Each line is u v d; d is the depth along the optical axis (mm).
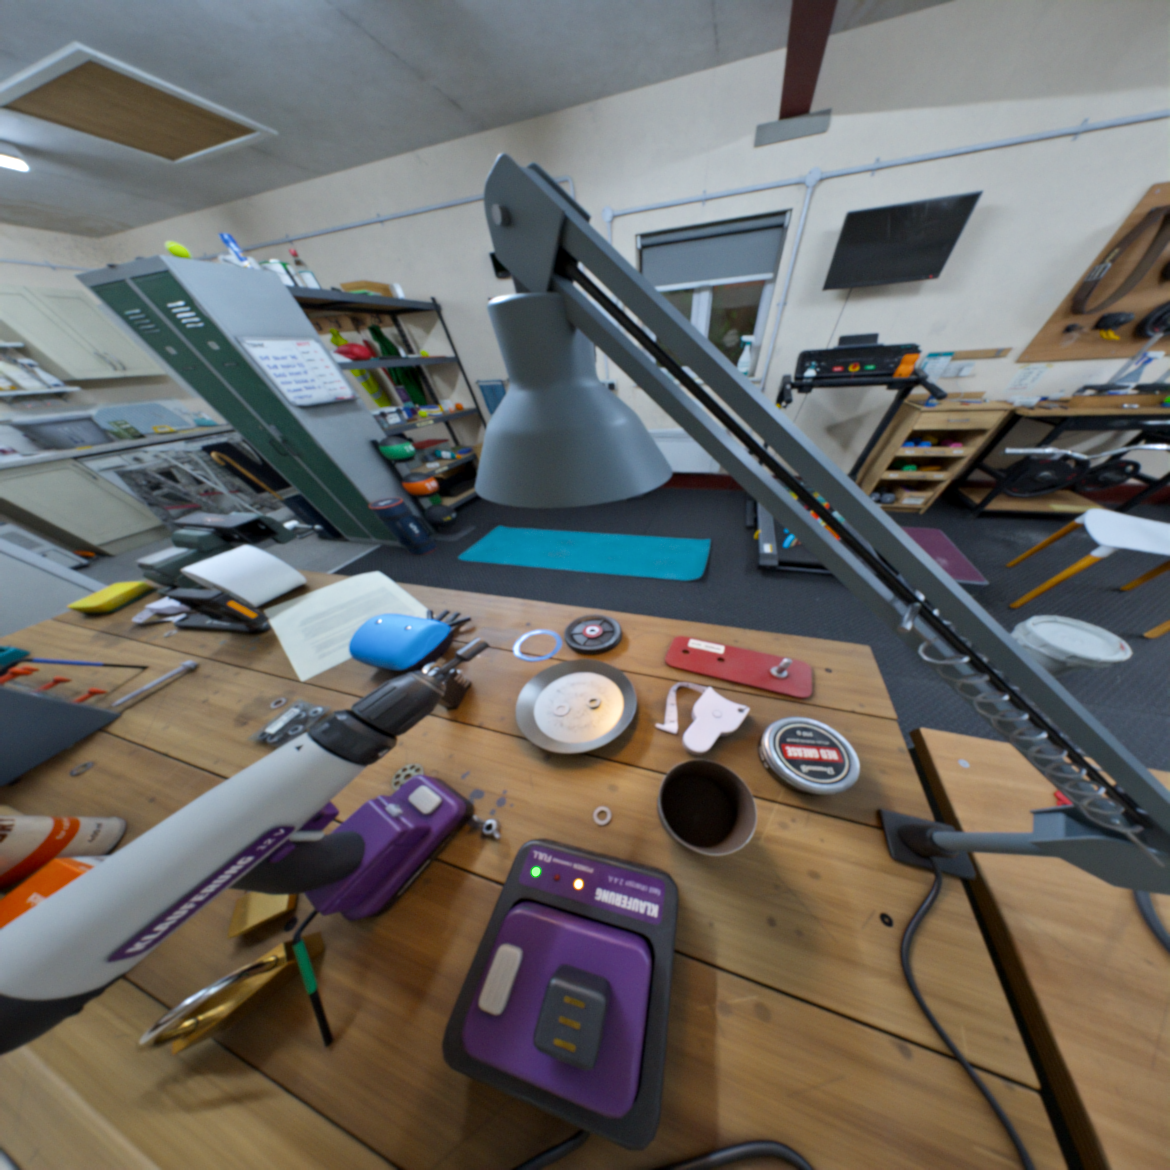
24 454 2425
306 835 201
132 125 1506
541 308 138
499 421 173
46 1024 124
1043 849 178
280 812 168
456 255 2168
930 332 1927
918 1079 194
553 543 2393
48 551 2378
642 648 486
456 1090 200
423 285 2349
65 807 350
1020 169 1453
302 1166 172
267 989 225
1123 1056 219
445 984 235
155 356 1653
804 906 256
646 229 1869
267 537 743
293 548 2601
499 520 2809
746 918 252
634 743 370
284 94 1408
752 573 1941
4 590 1297
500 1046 181
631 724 389
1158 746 1035
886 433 2301
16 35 1101
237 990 217
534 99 1536
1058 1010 235
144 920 138
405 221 2092
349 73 1332
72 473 2423
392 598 630
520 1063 176
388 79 1373
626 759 356
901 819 293
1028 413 1757
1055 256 1613
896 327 1944
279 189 2115
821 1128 184
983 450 2286
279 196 2143
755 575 1922
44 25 1077
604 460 172
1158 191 1409
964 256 1678
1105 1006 235
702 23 1233
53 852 284
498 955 206
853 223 1611
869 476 2430
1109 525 1406
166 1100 182
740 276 1974
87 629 609
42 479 2321
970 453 2048
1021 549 1976
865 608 1635
